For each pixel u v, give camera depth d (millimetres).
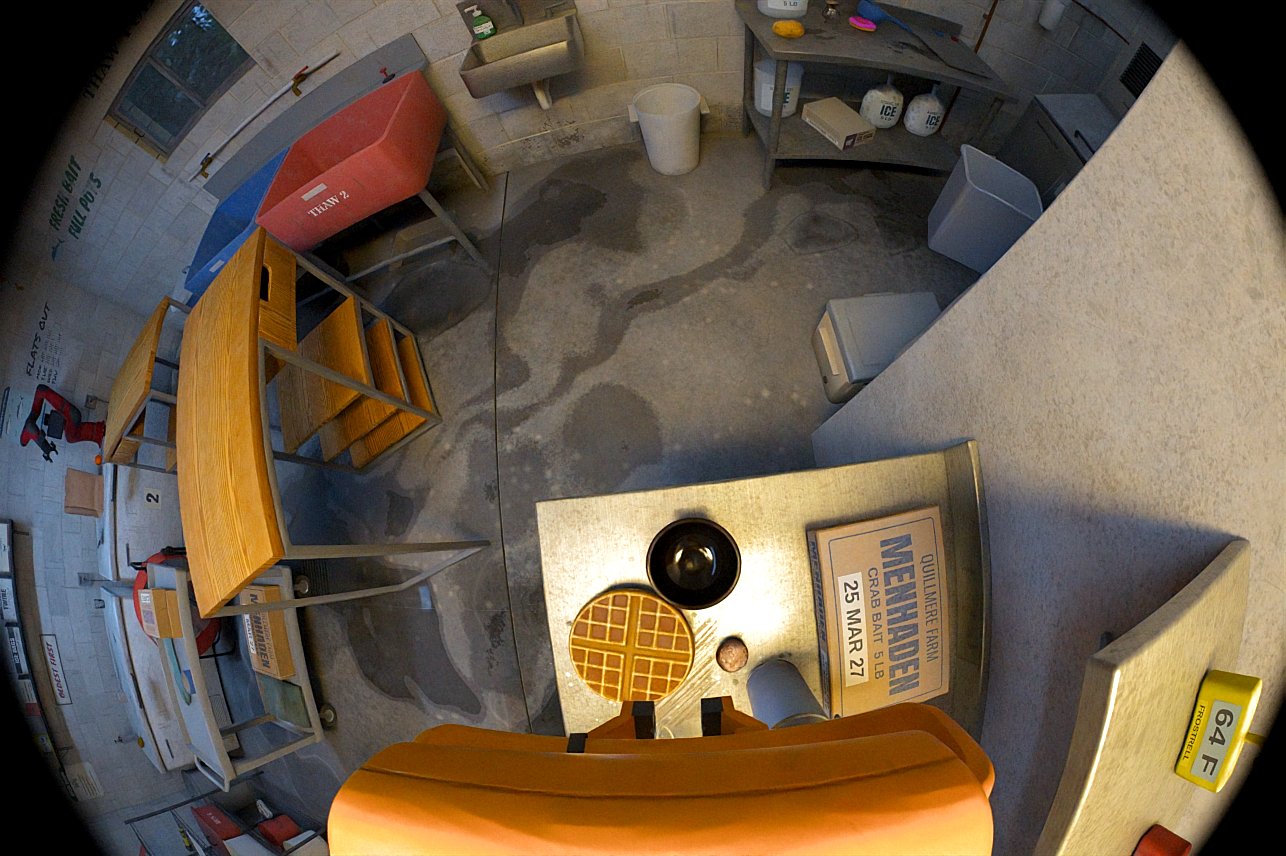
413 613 1556
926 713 114
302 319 1916
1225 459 91
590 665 558
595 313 1640
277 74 723
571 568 623
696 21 1051
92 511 954
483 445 1618
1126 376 206
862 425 964
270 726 1577
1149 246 134
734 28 1080
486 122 1480
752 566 592
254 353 706
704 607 524
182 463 690
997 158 1209
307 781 1494
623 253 1670
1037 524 367
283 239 1148
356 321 1255
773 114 1174
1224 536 88
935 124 1222
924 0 702
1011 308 367
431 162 1213
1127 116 86
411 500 1627
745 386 1524
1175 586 140
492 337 1686
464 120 1431
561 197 1765
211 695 1512
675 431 1532
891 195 1571
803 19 884
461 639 1515
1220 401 93
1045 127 805
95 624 879
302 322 1911
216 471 651
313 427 1211
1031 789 265
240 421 654
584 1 918
